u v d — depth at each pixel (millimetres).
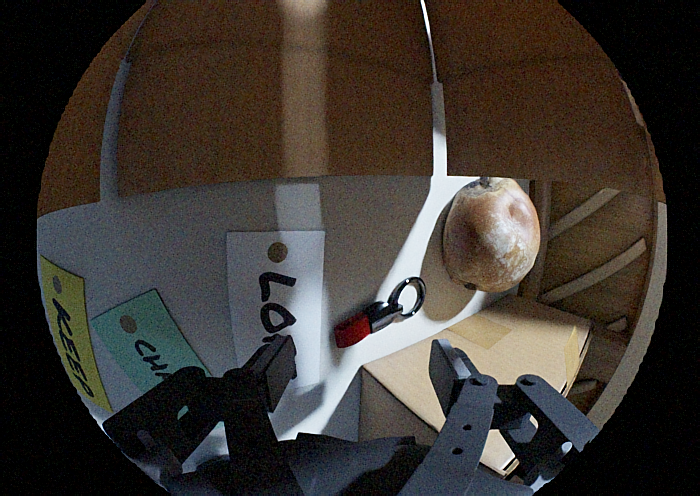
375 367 167
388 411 144
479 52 117
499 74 111
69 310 63
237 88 96
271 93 105
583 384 244
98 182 64
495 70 113
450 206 190
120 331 85
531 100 100
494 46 106
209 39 81
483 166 138
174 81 79
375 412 158
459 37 124
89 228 73
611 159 68
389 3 124
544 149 102
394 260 169
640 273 177
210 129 95
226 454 126
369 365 170
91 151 53
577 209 273
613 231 228
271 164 113
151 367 95
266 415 52
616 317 217
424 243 182
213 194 106
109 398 76
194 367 75
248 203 115
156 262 96
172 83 79
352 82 125
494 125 125
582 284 273
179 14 65
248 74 97
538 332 188
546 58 81
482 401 60
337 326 153
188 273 105
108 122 68
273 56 100
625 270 208
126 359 87
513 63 101
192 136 92
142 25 54
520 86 103
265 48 97
